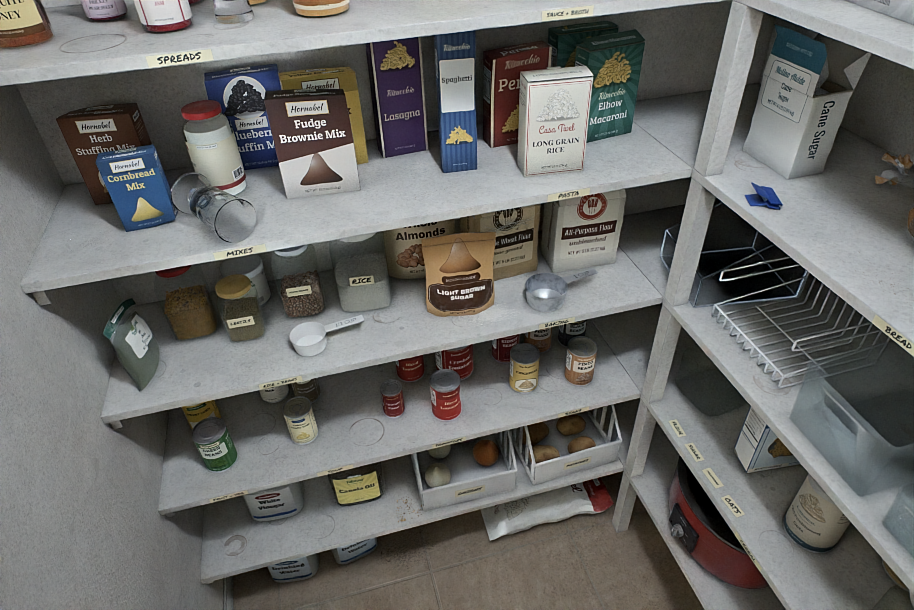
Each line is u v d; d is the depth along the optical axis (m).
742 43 1.016
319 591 1.858
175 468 1.471
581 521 2.006
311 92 1.066
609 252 1.480
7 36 0.853
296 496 1.688
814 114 1.076
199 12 0.990
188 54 0.841
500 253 1.419
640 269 1.484
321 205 1.137
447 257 1.286
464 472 1.797
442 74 1.095
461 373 1.644
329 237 1.074
